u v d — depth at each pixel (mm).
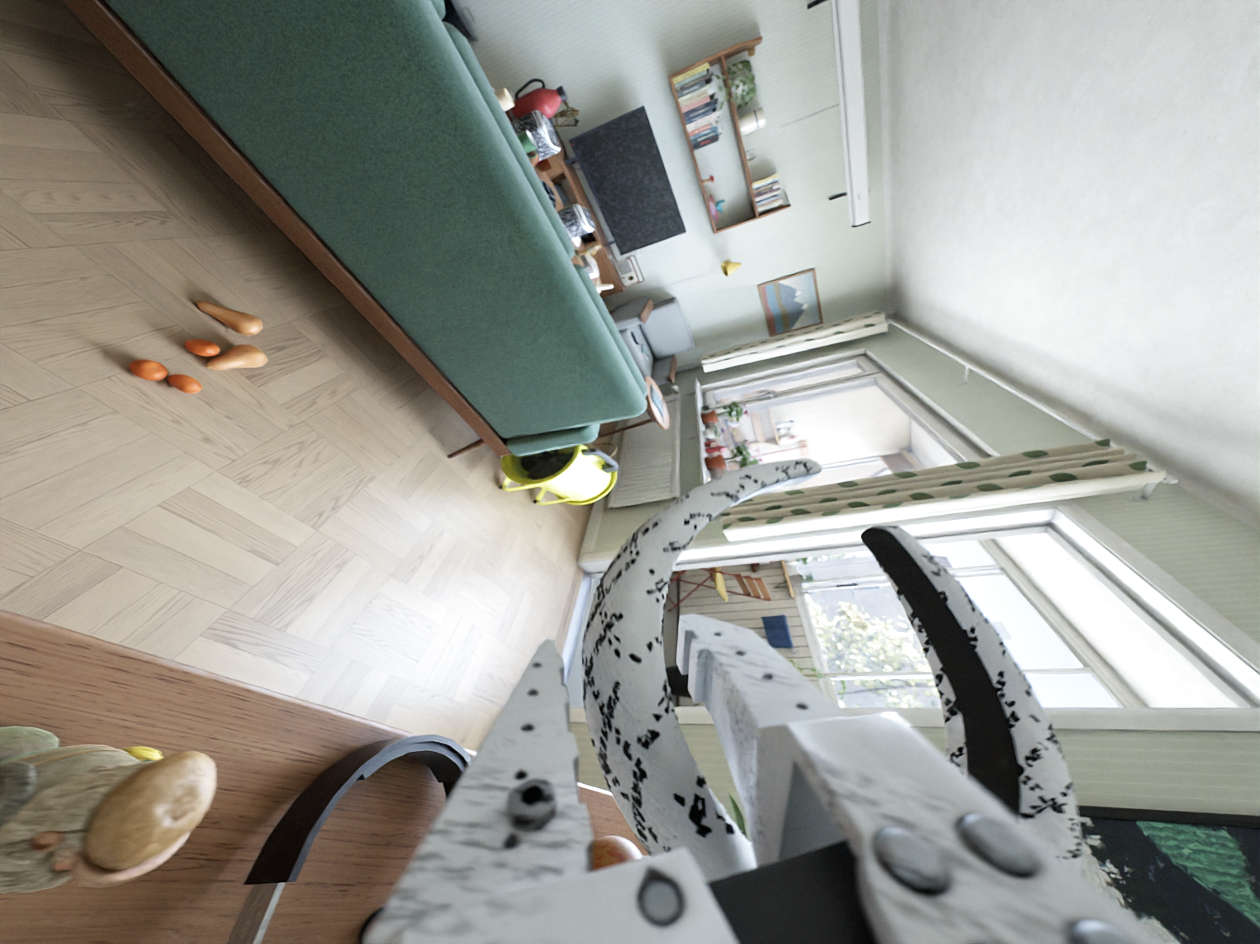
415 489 1402
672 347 3797
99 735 193
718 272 3563
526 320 1081
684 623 110
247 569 911
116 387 808
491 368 1229
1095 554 1494
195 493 869
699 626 108
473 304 1073
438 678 1265
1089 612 2376
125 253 882
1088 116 1491
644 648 89
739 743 77
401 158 844
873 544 180
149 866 111
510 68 2726
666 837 75
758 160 2974
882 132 2807
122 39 769
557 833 51
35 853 103
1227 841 853
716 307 3791
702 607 3555
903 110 2576
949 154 2289
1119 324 1631
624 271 3356
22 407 696
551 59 2678
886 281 3505
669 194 3021
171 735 213
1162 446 1619
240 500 938
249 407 1012
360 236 989
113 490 763
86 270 819
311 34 721
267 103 813
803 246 3360
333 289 1341
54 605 666
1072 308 1822
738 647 96
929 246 2783
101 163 891
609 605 100
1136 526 1470
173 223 981
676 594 3761
